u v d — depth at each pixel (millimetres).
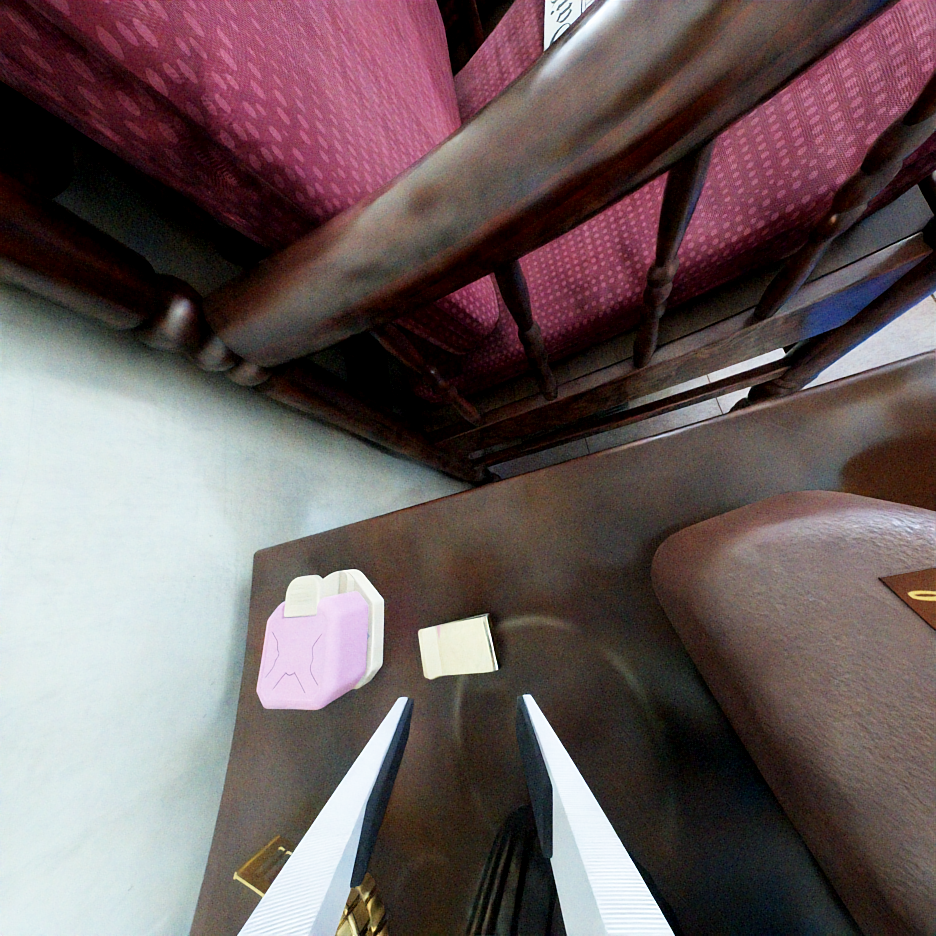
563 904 54
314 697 139
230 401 267
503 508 154
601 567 131
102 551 190
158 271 257
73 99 163
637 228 304
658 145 145
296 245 183
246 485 259
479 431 419
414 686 156
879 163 203
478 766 137
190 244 284
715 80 135
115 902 181
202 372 256
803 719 65
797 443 115
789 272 264
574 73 135
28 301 201
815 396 116
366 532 187
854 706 63
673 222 195
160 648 199
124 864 183
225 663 222
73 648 178
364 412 324
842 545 67
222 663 221
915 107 191
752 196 272
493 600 148
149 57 153
